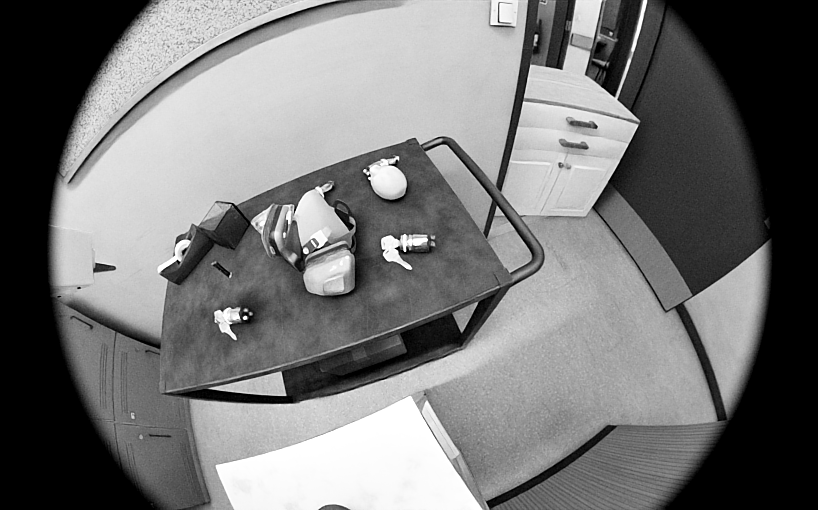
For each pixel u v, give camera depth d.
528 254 1.322
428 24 0.409
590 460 0.585
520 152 1.060
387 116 0.593
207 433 0.861
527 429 0.852
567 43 1.710
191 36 0.223
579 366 0.964
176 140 0.381
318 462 0.311
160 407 0.708
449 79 0.551
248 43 0.310
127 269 0.538
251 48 0.322
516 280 0.409
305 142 0.565
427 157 0.568
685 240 0.784
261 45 0.327
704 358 0.725
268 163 0.565
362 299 0.392
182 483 0.529
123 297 0.607
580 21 1.467
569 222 1.415
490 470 0.773
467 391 0.985
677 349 0.859
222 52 0.296
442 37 0.445
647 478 0.279
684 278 0.825
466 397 0.971
